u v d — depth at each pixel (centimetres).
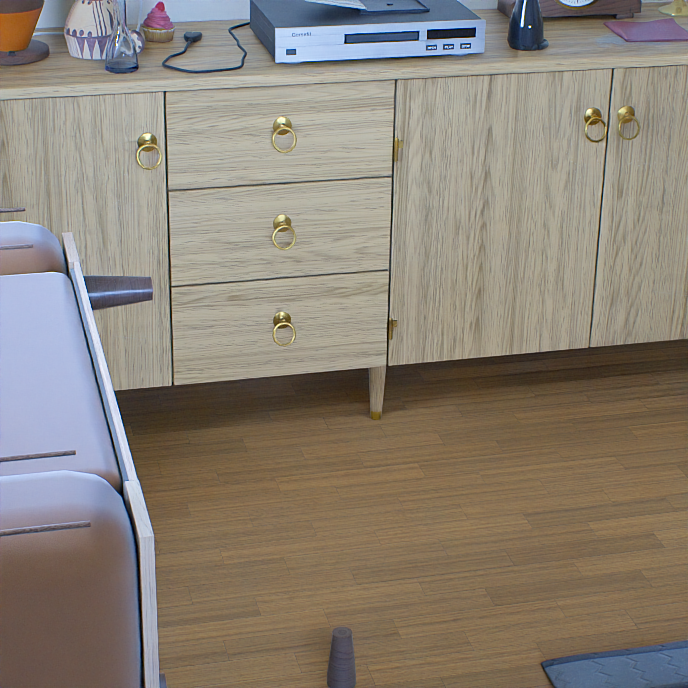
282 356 340.6
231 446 348.1
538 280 347.6
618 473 340.1
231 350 337.3
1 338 196.4
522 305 349.1
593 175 340.6
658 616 293.0
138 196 319.1
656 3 373.9
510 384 377.2
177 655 280.1
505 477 337.9
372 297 340.0
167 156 317.5
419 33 323.2
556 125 334.0
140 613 161.5
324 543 313.6
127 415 360.3
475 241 340.3
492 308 347.7
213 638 284.8
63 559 152.7
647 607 295.5
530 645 284.4
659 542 315.7
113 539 154.9
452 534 317.3
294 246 331.2
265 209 326.5
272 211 327.0
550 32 347.9
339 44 320.3
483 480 336.6
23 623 153.5
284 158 323.1
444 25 323.7
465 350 350.3
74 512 155.1
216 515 322.3
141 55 326.0
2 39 318.1
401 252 337.4
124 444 172.8
